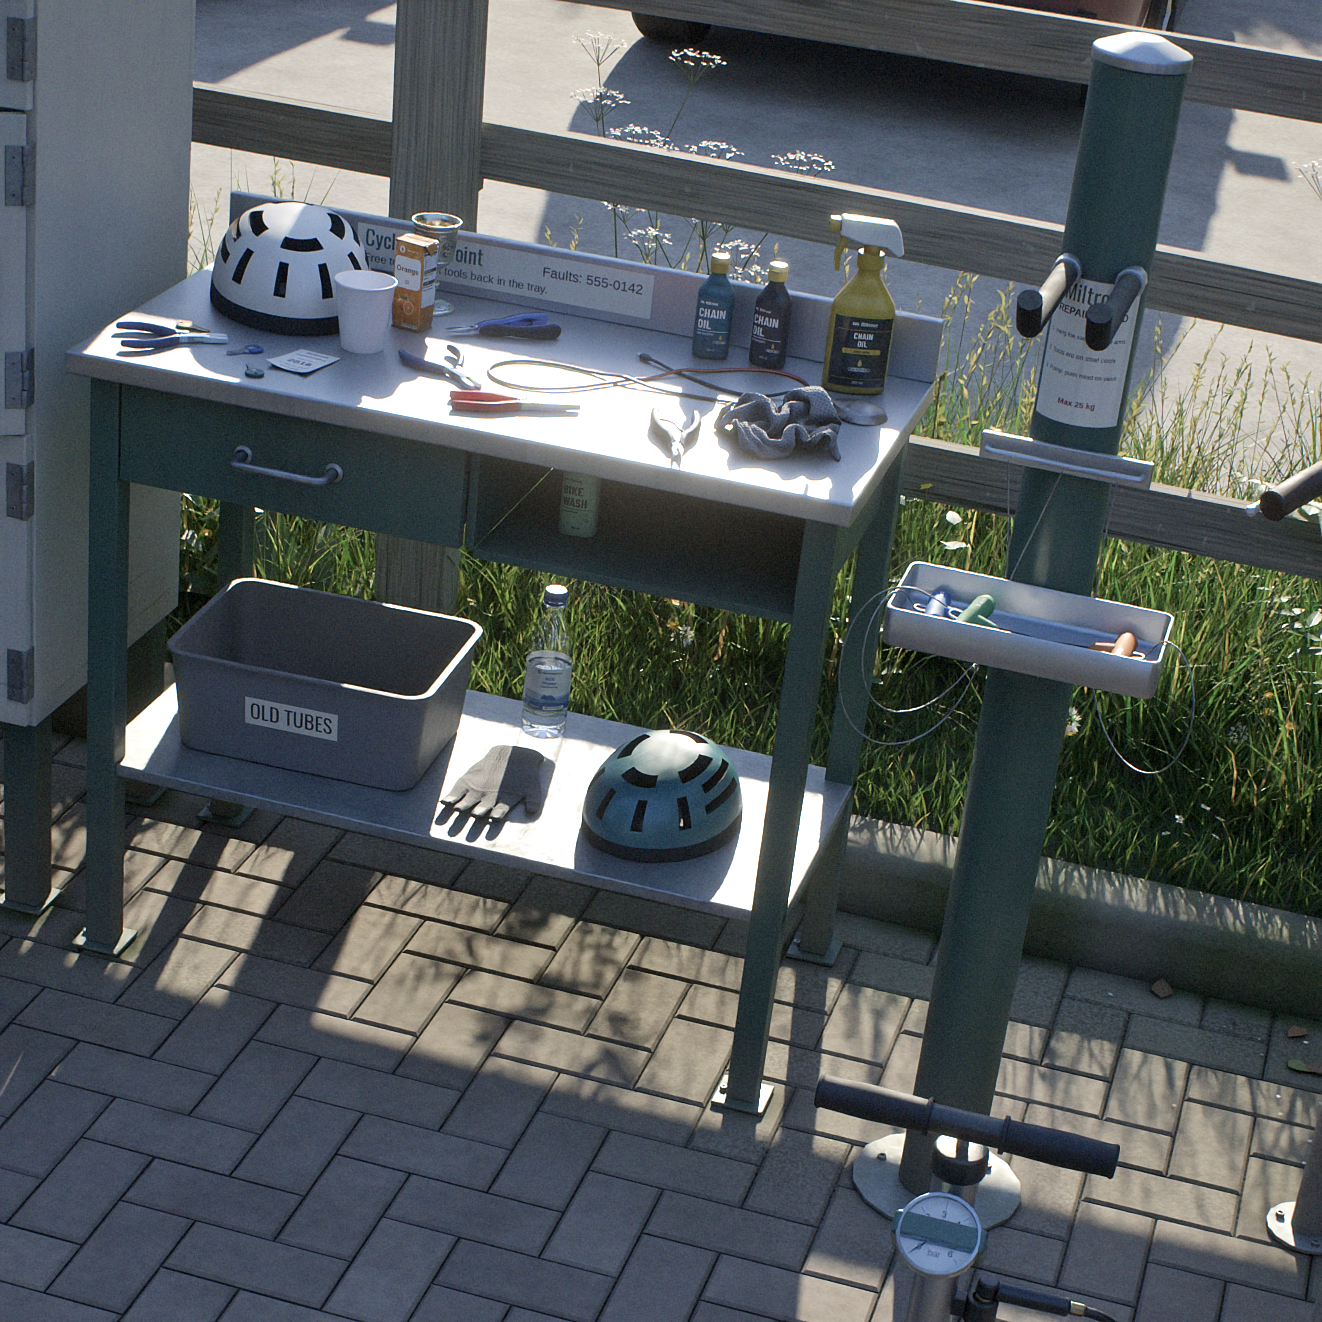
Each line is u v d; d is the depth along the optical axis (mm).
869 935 4093
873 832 4166
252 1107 3545
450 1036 3738
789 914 3613
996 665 2985
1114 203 2879
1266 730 4543
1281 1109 3787
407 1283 3259
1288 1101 3807
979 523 5093
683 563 3450
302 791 3698
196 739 3755
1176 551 4596
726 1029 3830
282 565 4655
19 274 3419
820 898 3970
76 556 3750
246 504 3466
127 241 3675
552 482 3649
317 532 4603
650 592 3382
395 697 3630
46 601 3691
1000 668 2987
